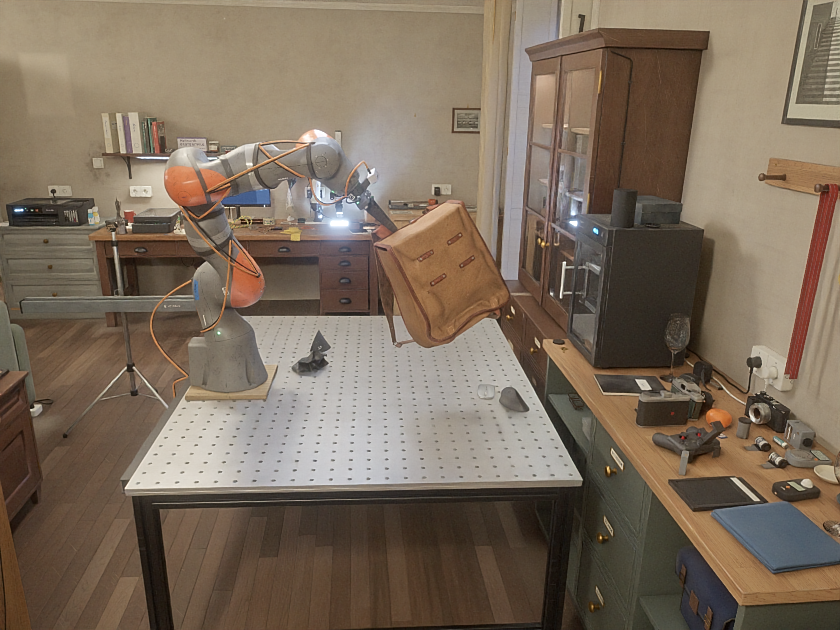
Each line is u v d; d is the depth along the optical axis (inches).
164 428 81.26
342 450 76.98
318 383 94.85
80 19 203.28
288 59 212.51
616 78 96.29
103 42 205.88
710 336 95.21
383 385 94.60
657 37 93.72
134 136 206.16
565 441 107.89
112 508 116.24
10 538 70.59
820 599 51.29
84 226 204.01
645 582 71.20
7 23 201.74
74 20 203.21
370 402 89.24
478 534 111.15
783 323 78.92
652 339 90.54
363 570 102.17
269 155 75.25
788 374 75.04
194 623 91.31
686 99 98.22
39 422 145.99
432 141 224.96
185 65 210.17
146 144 208.01
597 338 89.70
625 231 85.28
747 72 85.42
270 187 78.46
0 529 68.64
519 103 185.68
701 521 58.87
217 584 98.68
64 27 203.55
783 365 76.78
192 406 87.13
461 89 220.52
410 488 70.95
